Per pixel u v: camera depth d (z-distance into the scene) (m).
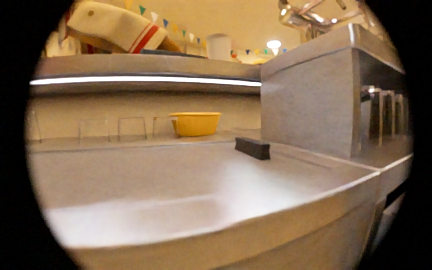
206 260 0.078
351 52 0.180
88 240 0.062
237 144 0.295
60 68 0.257
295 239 0.100
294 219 0.097
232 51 4.390
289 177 0.158
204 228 0.079
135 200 0.114
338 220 0.118
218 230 0.079
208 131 0.479
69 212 0.087
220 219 0.086
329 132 0.224
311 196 0.106
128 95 0.542
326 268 0.123
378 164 0.160
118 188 0.133
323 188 0.117
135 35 0.431
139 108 0.559
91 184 0.136
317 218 0.106
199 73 0.355
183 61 0.340
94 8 0.381
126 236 0.069
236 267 0.085
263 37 3.845
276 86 0.335
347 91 0.193
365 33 0.176
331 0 2.187
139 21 0.431
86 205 0.100
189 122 0.450
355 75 0.185
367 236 0.150
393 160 0.169
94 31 0.380
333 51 0.206
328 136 0.226
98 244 0.061
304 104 0.268
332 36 0.202
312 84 0.248
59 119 0.466
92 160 0.219
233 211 0.094
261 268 0.092
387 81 0.326
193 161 0.223
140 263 0.066
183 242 0.073
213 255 0.079
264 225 0.089
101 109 0.515
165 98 0.587
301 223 0.100
